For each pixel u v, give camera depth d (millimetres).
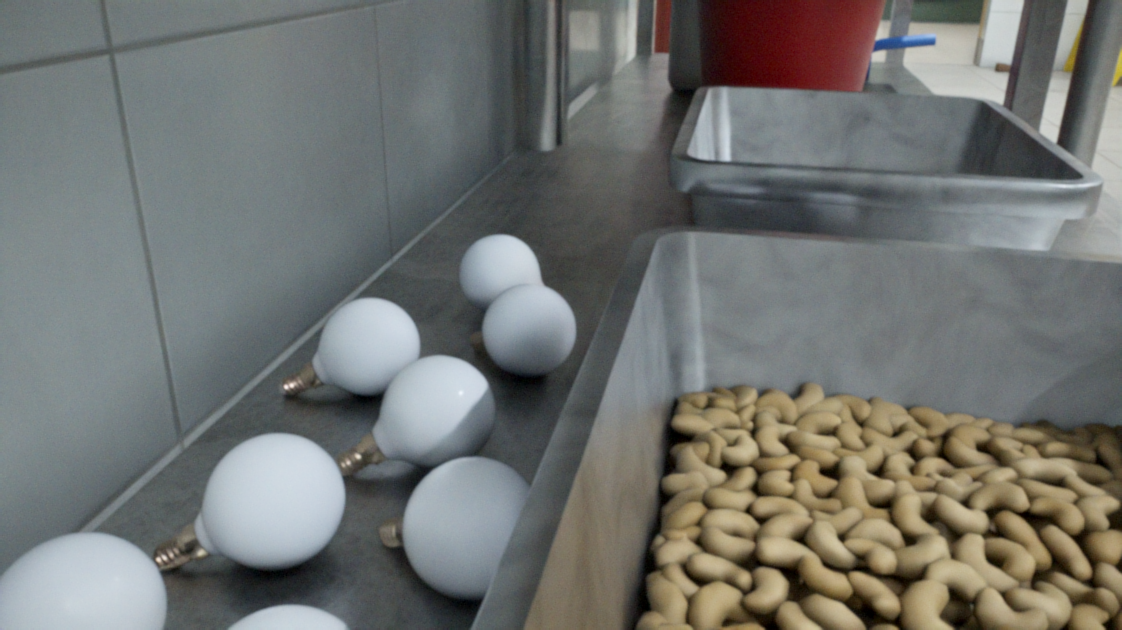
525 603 190
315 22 582
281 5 538
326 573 349
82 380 399
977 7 5002
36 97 359
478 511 312
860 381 430
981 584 296
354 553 361
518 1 1075
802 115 828
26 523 374
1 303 351
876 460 382
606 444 275
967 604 302
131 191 420
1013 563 305
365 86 667
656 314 399
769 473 367
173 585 342
